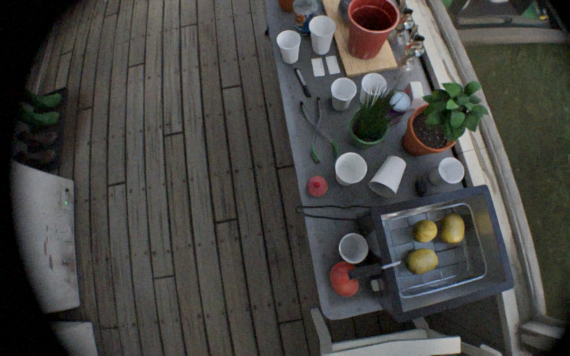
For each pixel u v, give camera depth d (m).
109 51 1.822
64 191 1.452
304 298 1.445
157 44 1.827
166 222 1.536
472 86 0.584
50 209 1.318
